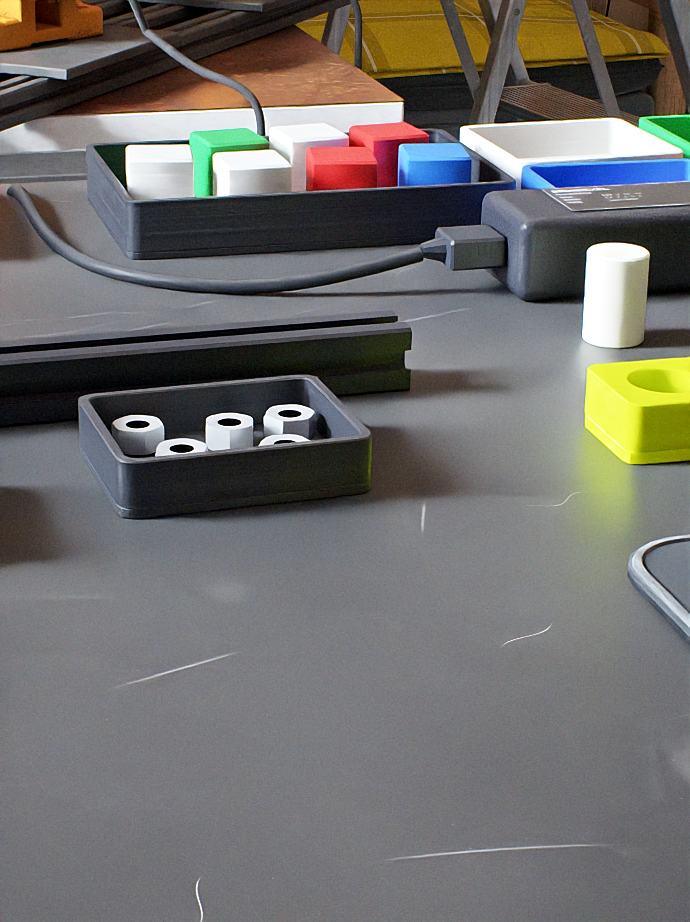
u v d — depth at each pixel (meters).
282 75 1.335
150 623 0.501
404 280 0.766
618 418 0.603
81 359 0.619
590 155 0.939
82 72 1.220
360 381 0.649
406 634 0.498
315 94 1.283
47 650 0.487
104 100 1.257
